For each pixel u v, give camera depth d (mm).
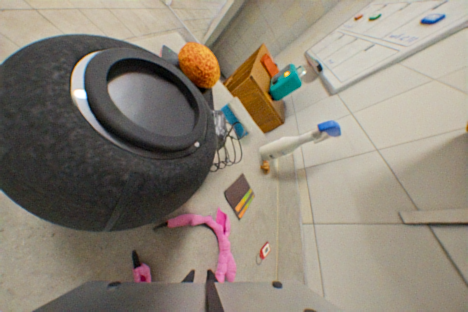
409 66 422
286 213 406
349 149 406
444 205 222
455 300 168
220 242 232
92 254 130
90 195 54
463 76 305
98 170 53
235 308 52
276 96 661
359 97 493
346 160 393
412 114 339
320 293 266
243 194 327
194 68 275
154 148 65
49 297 105
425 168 266
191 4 2507
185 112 93
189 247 201
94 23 1060
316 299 59
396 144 327
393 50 493
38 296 101
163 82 87
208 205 252
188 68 277
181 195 86
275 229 389
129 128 57
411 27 495
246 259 273
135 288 63
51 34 832
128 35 1262
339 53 757
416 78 384
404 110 358
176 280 174
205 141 97
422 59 404
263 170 453
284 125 732
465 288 168
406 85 394
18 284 97
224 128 215
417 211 235
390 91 420
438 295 179
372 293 221
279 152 428
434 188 242
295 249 331
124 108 64
